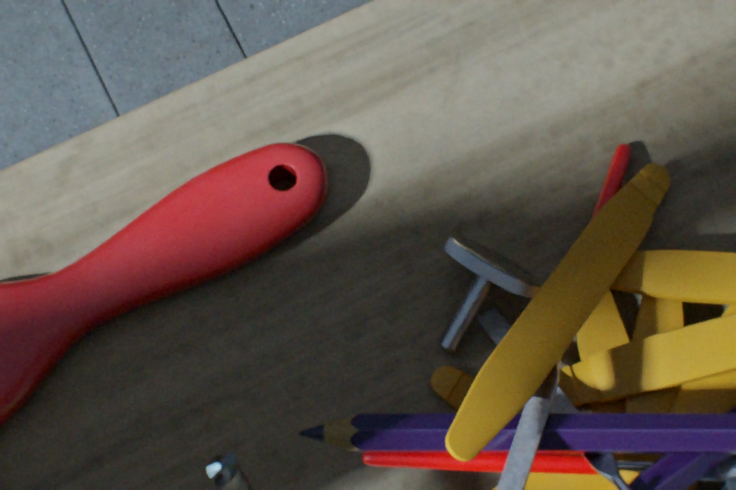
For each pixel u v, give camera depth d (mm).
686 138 479
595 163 477
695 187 473
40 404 457
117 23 1479
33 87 1460
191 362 460
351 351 460
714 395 439
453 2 496
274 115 485
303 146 469
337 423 422
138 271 455
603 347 452
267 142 482
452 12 495
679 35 490
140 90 1456
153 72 1462
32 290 454
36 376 448
